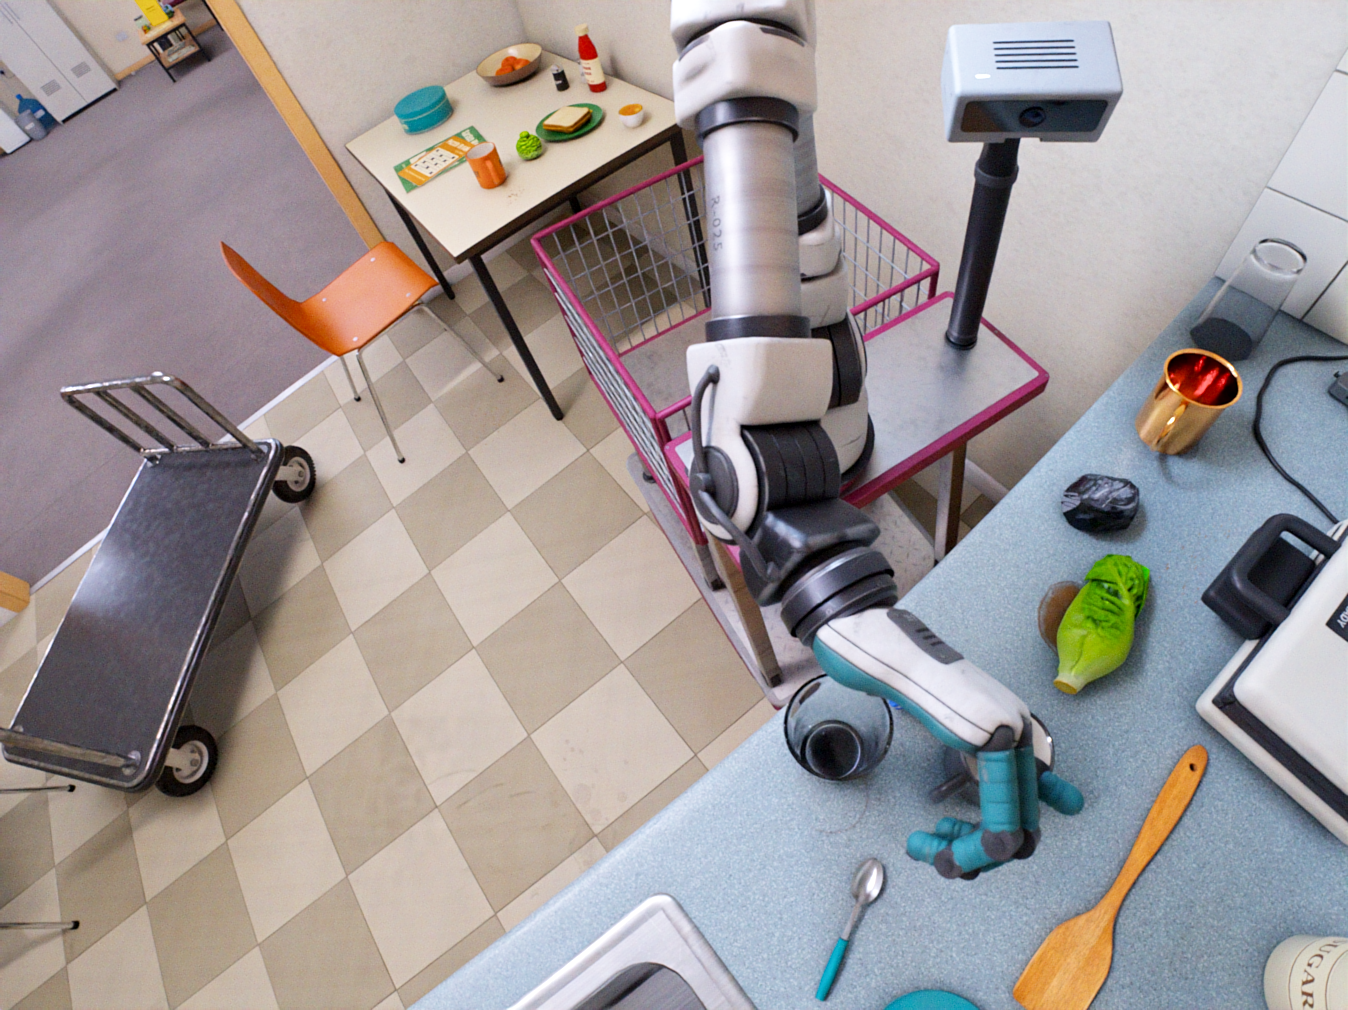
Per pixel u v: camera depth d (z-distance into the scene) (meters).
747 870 0.579
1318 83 0.606
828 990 0.507
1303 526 0.548
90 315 3.319
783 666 1.415
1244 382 0.739
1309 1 0.569
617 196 1.186
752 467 0.347
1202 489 0.680
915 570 1.469
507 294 2.514
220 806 1.616
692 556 1.600
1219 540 0.646
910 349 0.914
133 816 1.641
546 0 1.877
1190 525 0.662
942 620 0.670
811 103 0.344
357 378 2.439
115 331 3.137
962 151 1.083
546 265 1.118
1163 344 0.793
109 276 3.535
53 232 4.232
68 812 1.682
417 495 2.066
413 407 2.284
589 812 1.461
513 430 2.128
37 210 4.626
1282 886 0.474
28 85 5.599
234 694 1.800
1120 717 0.579
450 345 2.421
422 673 1.730
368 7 1.787
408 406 2.292
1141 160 0.830
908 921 0.529
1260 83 0.652
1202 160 0.761
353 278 2.012
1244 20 0.627
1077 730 0.583
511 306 2.468
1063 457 0.739
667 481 1.143
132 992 1.379
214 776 1.667
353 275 2.020
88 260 3.758
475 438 2.143
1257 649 0.527
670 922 0.564
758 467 0.347
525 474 2.023
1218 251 0.816
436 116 1.856
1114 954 0.479
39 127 5.852
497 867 1.425
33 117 5.781
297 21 1.694
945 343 0.909
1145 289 0.952
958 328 0.869
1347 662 0.463
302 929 1.409
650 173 2.117
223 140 4.312
